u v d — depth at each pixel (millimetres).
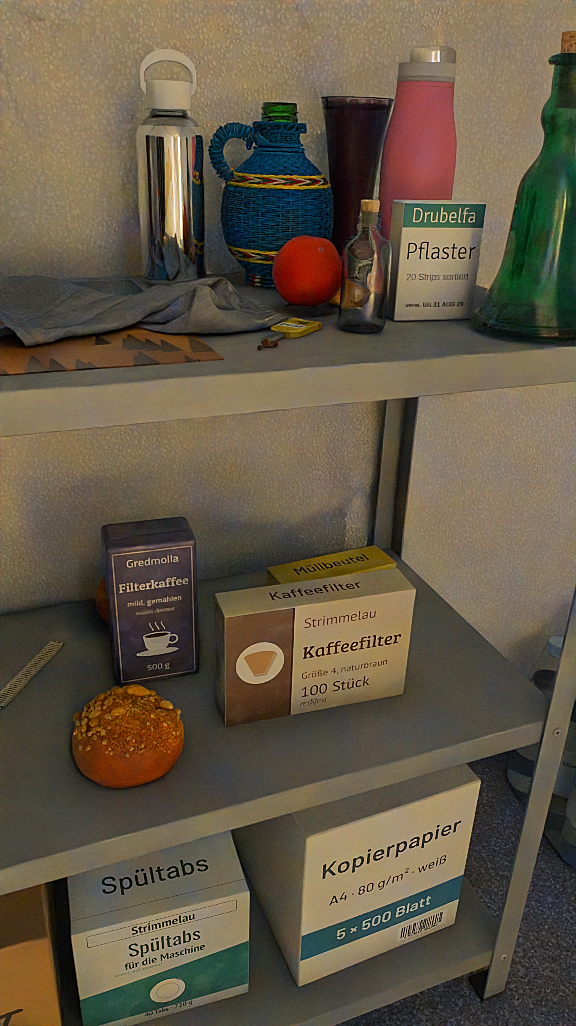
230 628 752
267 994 934
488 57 928
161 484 1009
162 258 787
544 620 1396
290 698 813
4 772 741
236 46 825
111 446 963
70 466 954
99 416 512
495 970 1011
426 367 588
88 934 811
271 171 762
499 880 1205
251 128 775
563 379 641
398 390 588
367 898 918
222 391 536
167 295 643
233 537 1083
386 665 834
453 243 676
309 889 869
